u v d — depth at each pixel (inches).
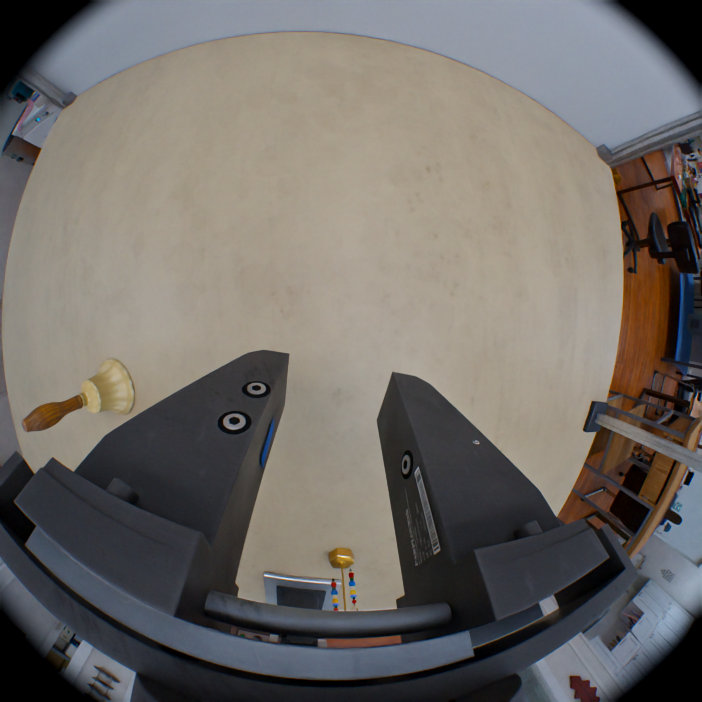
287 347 10.17
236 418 2.09
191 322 9.61
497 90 8.89
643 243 40.47
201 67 7.00
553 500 13.50
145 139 7.65
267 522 11.30
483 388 11.26
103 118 6.40
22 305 7.54
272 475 10.91
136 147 7.65
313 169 9.17
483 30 4.98
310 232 9.60
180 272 9.24
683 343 52.48
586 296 11.30
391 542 12.22
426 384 3.61
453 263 10.30
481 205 10.02
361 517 11.71
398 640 24.72
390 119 9.01
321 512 11.45
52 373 8.76
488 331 10.88
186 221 8.92
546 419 12.07
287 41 7.30
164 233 8.86
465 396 11.22
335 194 9.44
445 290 10.43
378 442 11.12
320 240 9.69
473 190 9.88
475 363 11.03
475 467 2.14
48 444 9.20
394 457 2.89
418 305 10.42
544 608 28.76
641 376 59.17
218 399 2.29
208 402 2.21
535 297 10.91
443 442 2.43
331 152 9.10
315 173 9.21
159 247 8.93
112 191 7.93
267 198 9.19
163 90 6.98
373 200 9.62
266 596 11.95
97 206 7.90
